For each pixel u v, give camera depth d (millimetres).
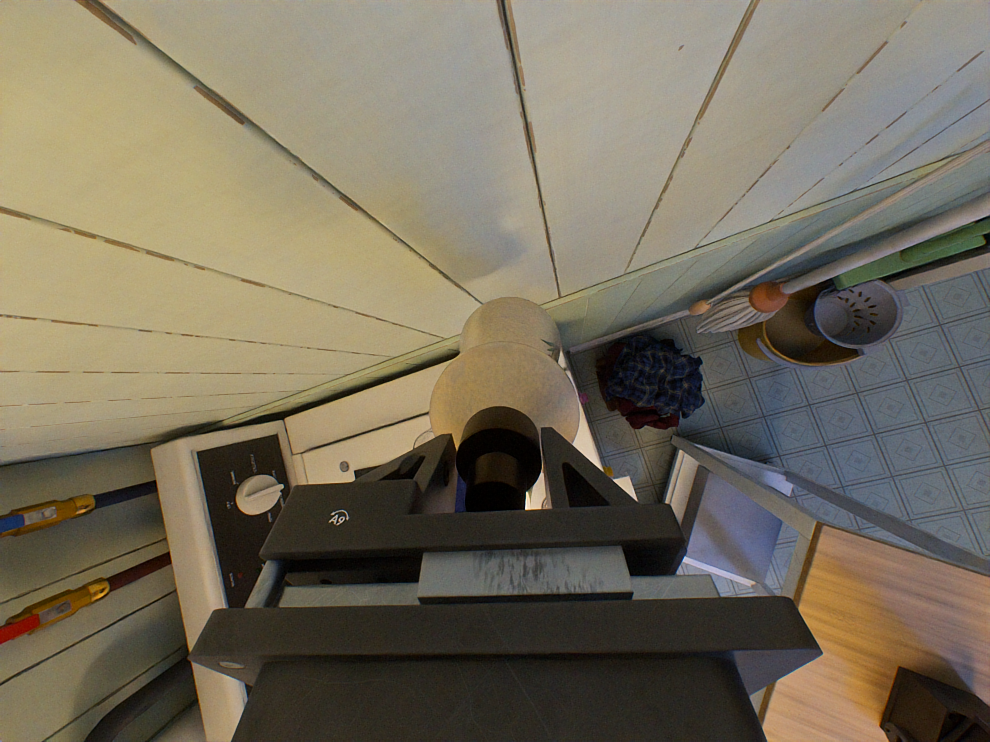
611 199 244
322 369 477
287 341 327
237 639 61
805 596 526
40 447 429
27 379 242
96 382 285
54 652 452
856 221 374
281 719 55
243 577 561
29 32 78
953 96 246
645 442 1378
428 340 499
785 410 1267
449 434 127
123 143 108
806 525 556
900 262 769
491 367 141
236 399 497
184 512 538
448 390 146
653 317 1159
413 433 618
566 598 64
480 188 186
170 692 544
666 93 158
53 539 482
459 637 57
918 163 376
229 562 552
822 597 521
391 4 94
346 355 443
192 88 99
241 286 209
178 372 323
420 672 57
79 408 333
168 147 113
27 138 98
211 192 136
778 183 310
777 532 1049
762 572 1054
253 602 69
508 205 211
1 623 422
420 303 335
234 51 93
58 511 460
